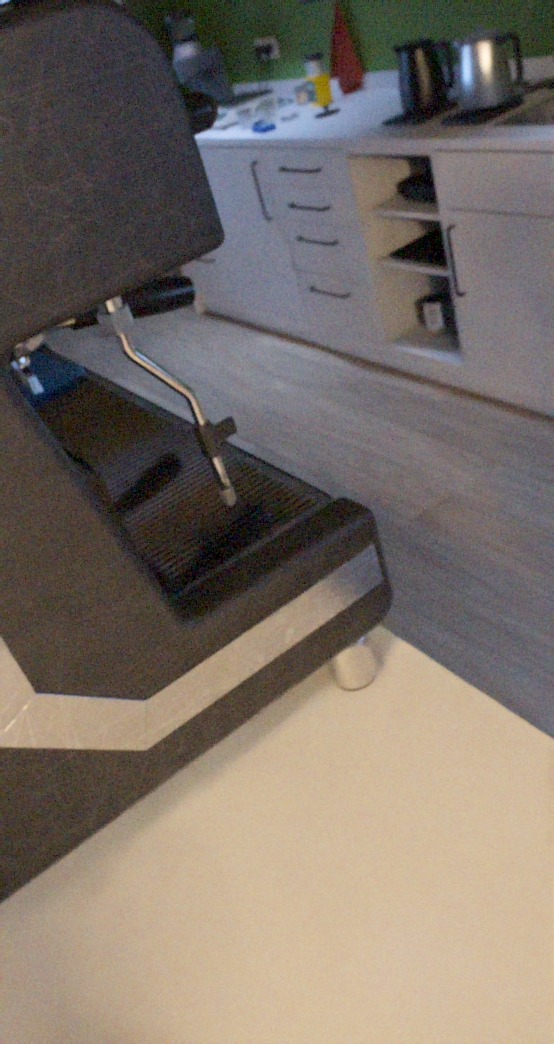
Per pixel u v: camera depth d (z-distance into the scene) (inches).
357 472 109.92
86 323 31.39
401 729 29.70
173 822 29.02
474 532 93.69
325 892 25.47
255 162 128.08
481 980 22.31
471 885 24.47
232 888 26.39
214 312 172.91
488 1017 21.54
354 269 122.99
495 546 90.84
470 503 98.19
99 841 29.18
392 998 22.52
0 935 27.19
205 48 165.11
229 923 25.47
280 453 119.17
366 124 113.43
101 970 25.32
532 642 78.43
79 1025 24.14
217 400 138.72
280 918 25.17
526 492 97.11
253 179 131.93
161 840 28.54
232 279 154.85
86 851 28.98
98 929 26.45
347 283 126.25
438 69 104.38
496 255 99.03
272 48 148.25
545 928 22.95
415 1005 22.23
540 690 73.71
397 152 103.27
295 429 123.73
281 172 124.94
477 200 96.92
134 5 177.41
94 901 27.30
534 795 26.28
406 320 127.23
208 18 159.31
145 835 28.88
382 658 32.72
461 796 26.92
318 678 32.75
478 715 29.32
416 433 113.97
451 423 113.70
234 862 27.12
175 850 28.07
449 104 107.13
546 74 107.51
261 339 154.97
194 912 26.06
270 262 140.91
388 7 123.36
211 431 26.80
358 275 122.97
